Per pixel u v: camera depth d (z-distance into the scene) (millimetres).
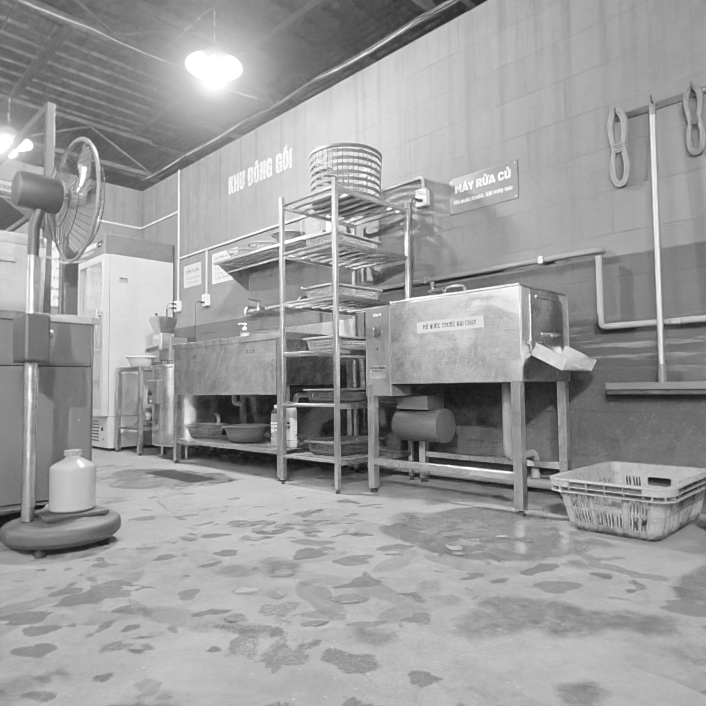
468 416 3099
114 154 7003
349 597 1433
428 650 1143
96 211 1899
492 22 3076
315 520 2272
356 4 4046
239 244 4706
